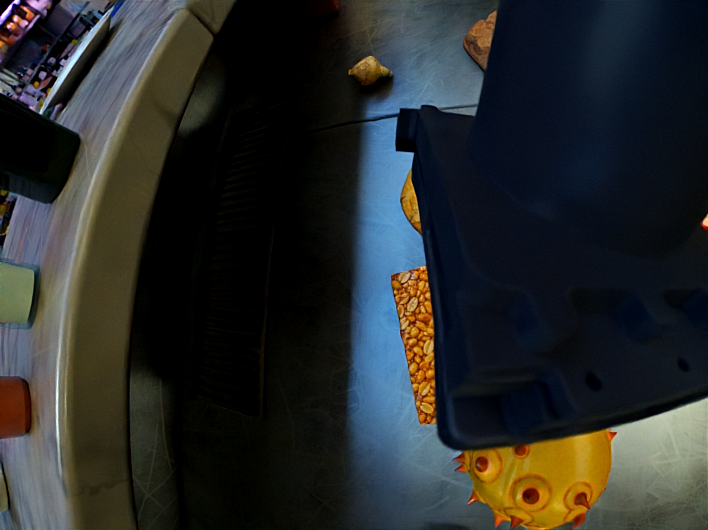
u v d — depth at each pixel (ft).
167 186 0.930
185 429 0.853
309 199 0.905
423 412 0.600
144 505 0.638
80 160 0.396
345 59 1.038
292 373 0.775
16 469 0.307
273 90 1.132
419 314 0.662
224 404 0.790
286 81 1.120
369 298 0.760
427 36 0.939
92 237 0.330
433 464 0.596
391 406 0.668
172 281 0.944
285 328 0.818
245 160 1.020
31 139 0.327
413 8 1.011
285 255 0.881
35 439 0.269
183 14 0.450
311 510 0.647
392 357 0.701
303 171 0.944
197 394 0.834
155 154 0.438
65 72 0.868
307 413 0.730
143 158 0.414
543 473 0.324
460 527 0.526
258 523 0.678
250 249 0.902
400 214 0.791
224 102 1.195
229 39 1.176
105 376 0.325
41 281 0.352
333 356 0.750
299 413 0.737
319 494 0.655
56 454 0.232
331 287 0.803
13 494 0.311
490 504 0.360
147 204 0.427
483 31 0.790
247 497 0.713
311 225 0.877
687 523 0.324
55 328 0.284
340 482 0.649
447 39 0.906
